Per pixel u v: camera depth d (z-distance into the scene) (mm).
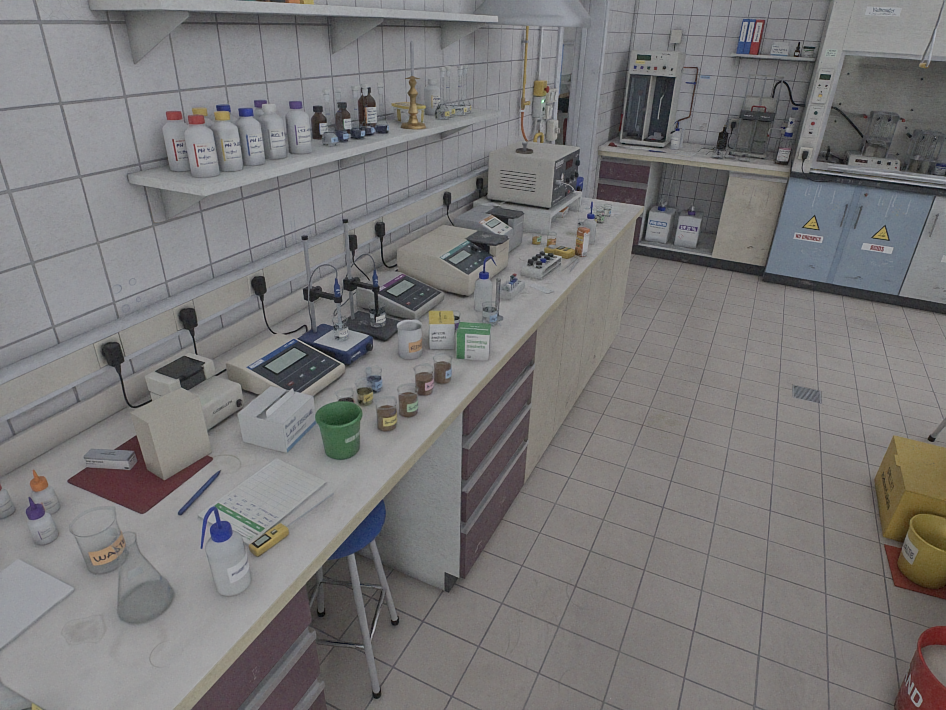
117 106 1324
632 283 4757
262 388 1541
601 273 2905
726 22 4854
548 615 2049
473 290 2183
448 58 2554
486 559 2260
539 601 2099
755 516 2494
